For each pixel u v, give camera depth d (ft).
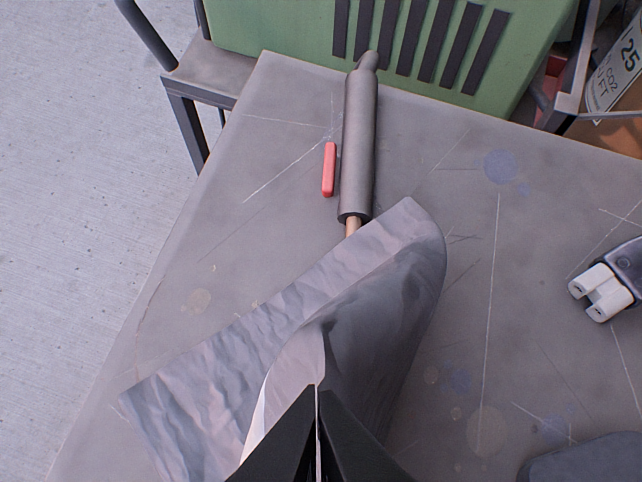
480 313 1.258
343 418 0.338
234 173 1.390
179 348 1.211
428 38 1.961
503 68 1.974
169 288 1.266
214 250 1.306
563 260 1.314
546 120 1.794
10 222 4.397
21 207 4.452
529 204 1.373
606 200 1.382
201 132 2.796
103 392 1.171
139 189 4.540
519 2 1.713
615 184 1.401
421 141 1.441
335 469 0.296
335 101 1.486
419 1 1.831
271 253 1.306
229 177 1.385
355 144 1.331
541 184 1.397
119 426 1.144
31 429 3.781
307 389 0.385
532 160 1.424
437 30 1.915
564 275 1.299
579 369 1.211
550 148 1.440
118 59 5.074
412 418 1.163
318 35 2.145
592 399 1.186
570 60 1.915
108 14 5.289
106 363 1.195
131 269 4.260
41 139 4.712
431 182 1.392
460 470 1.124
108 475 1.106
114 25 5.235
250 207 1.353
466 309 1.261
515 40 1.847
